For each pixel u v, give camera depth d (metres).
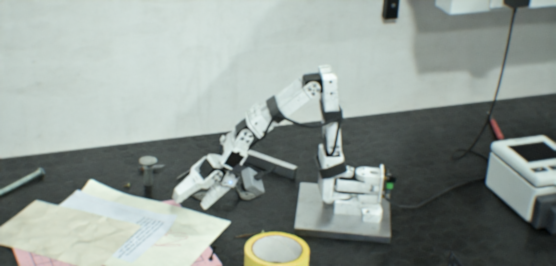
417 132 2.076
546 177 1.724
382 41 2.104
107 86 1.935
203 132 2.051
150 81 1.961
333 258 1.634
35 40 1.847
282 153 1.965
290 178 1.874
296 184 1.854
